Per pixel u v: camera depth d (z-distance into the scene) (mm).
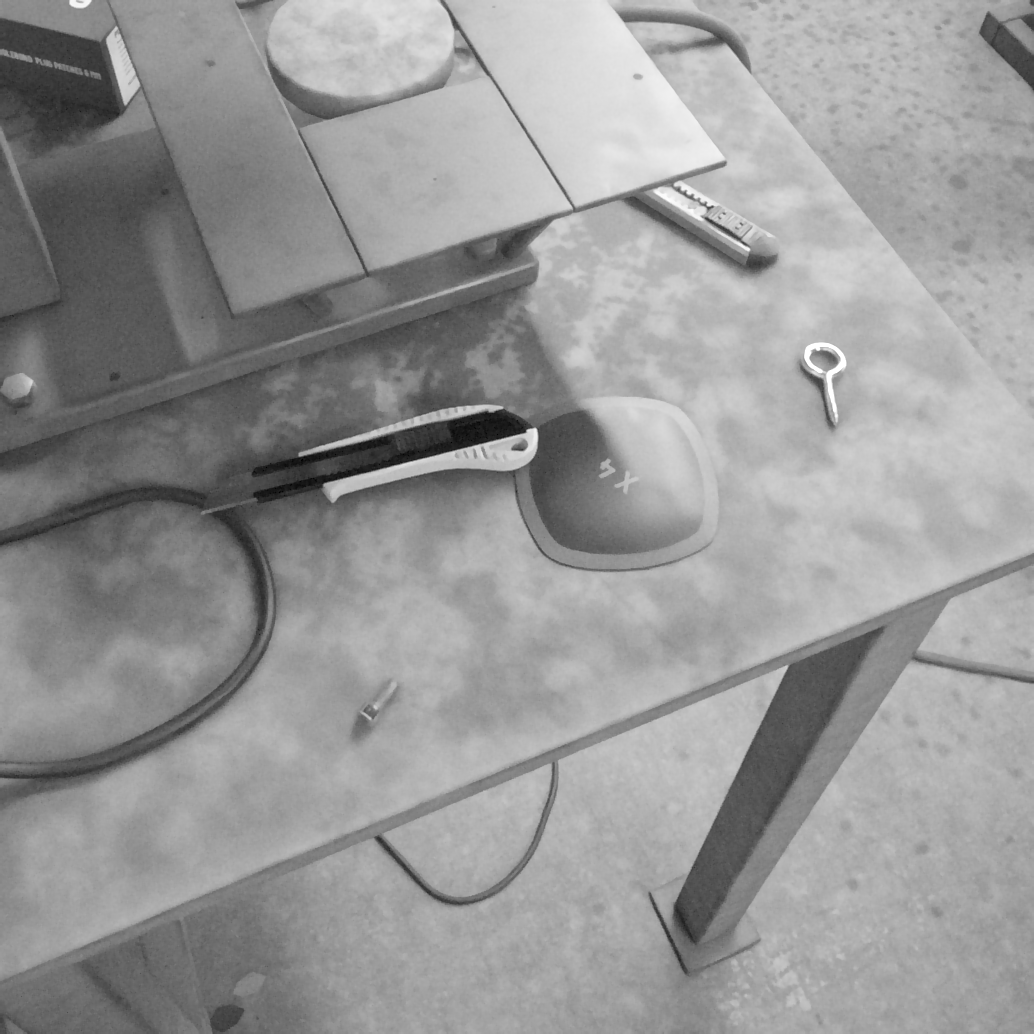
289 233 615
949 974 1375
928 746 1520
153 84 678
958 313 1907
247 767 591
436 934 1400
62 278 740
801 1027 1346
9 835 575
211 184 634
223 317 723
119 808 581
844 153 2107
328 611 637
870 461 688
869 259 772
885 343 734
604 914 1411
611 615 635
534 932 1401
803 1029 1345
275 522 667
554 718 604
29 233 682
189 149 649
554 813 1475
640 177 636
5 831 576
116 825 577
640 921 1407
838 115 2160
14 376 688
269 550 658
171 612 638
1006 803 1481
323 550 658
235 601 641
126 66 840
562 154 646
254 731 601
